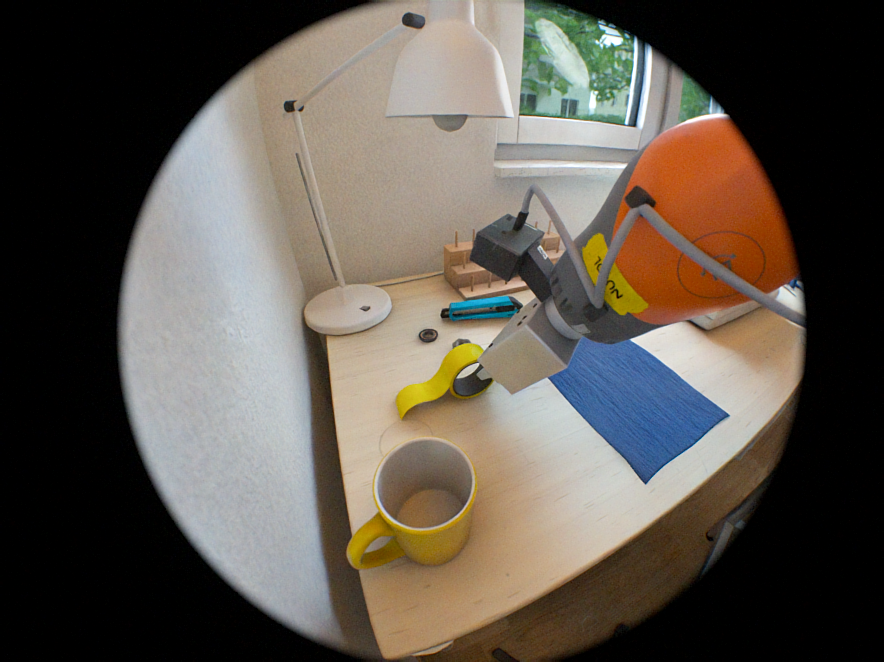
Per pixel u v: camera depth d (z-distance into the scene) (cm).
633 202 17.0
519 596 22.8
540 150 82.3
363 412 39.1
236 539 14.2
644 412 39.0
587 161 87.8
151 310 12.2
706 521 88.6
